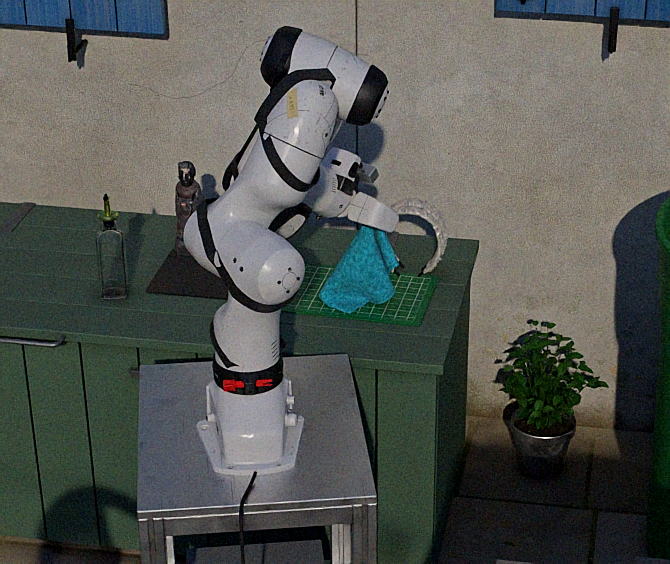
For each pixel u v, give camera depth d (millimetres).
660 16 3386
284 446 2748
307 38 2662
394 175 3749
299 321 3226
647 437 3969
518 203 3736
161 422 2837
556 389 3761
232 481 2682
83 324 3203
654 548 3463
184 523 2629
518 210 3745
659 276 3194
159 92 3737
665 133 3596
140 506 2616
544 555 3547
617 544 3586
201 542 3421
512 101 3615
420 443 3210
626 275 3784
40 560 3507
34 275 3385
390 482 3269
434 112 3657
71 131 3823
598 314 3846
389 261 3225
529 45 3544
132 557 3521
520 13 3512
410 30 3570
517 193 3724
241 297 2610
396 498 3286
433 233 3808
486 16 3527
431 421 3181
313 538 3370
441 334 3187
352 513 2666
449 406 3396
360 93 2656
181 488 2662
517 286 3843
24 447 3369
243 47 3650
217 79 3699
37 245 3508
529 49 3549
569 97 3589
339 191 3028
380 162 3739
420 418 3181
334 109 2608
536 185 3706
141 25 3575
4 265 3422
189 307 3271
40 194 3920
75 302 3283
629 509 3703
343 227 3837
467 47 3569
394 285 3361
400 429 3201
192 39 3660
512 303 3868
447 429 3398
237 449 2700
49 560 3507
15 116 3826
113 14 3573
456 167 3715
